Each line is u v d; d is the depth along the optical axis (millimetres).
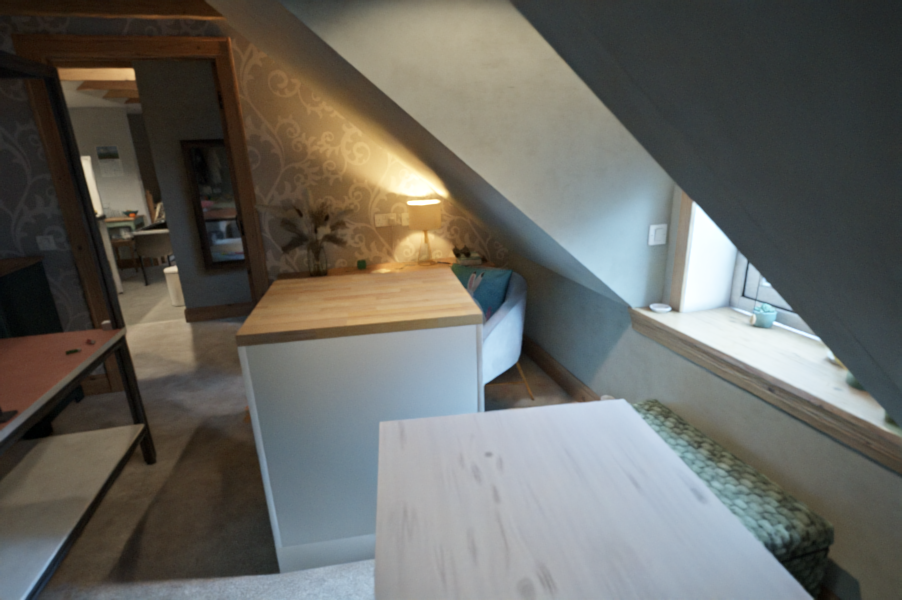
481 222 3137
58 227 2781
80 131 6162
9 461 2031
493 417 1260
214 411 2826
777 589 749
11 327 2454
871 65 368
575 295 2675
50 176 2700
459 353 1555
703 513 908
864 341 825
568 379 2836
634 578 778
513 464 1070
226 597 1624
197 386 3147
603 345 2456
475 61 1647
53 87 1833
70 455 2055
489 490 992
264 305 1695
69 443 2144
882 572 1268
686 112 579
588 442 1138
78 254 2831
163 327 4293
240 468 2297
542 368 3177
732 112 524
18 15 2350
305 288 1890
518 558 825
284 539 1666
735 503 1371
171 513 2022
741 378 1617
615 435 1161
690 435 1697
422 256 3412
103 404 2962
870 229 545
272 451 1555
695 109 562
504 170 1788
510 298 2376
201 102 3932
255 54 2787
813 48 388
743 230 756
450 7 1577
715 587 757
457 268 2725
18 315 2520
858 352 886
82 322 2961
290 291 1857
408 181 3232
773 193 610
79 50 2555
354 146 3077
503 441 1156
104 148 6278
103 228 5210
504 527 894
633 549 834
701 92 528
